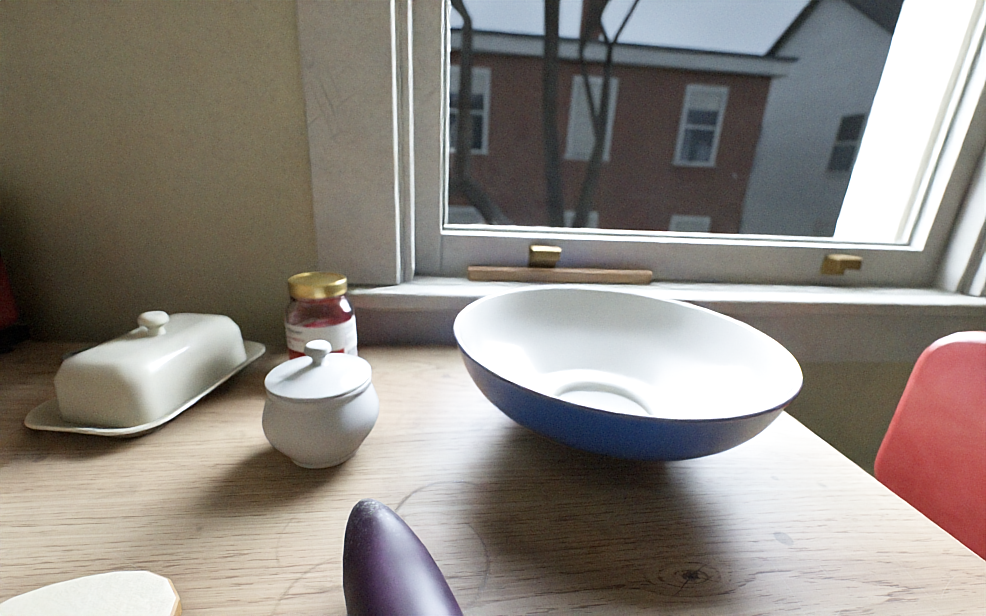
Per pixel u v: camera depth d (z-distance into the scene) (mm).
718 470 360
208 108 508
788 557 281
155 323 405
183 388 401
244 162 531
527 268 639
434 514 300
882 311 640
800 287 693
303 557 263
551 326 511
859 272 723
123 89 493
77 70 483
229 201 543
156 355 380
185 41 485
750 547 287
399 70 516
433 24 543
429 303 562
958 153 673
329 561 261
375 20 482
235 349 473
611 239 659
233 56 494
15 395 413
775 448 394
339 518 292
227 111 511
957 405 404
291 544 271
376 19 482
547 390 438
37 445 347
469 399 448
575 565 267
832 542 294
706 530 299
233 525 282
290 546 270
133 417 361
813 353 691
